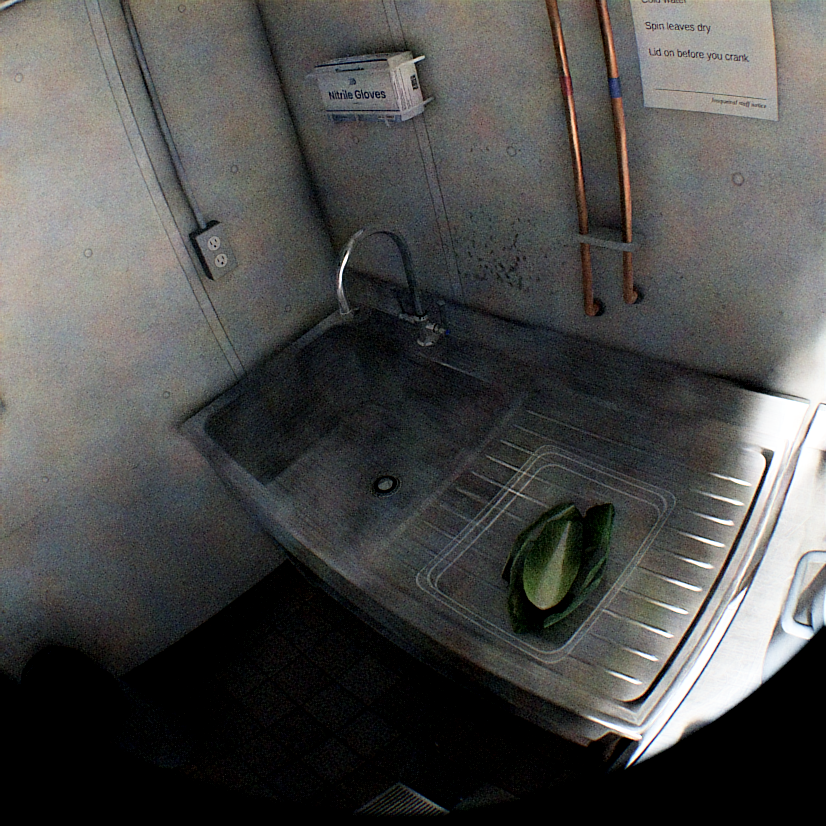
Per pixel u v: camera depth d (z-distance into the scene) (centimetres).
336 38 110.1
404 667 124.9
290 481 137.5
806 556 36.2
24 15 84.3
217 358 131.7
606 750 77.2
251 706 114.9
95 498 109.3
